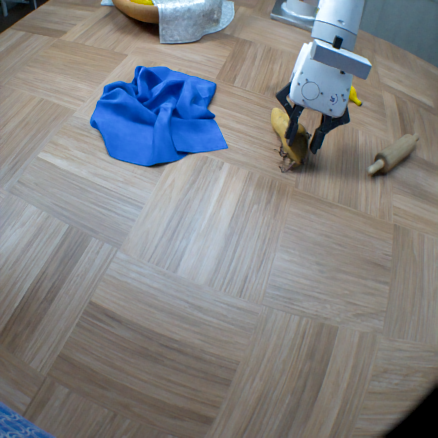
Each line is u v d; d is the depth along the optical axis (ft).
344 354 1.095
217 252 1.479
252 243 1.508
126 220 1.583
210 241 1.517
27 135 1.933
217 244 1.507
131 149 1.872
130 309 1.290
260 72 2.415
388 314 1.192
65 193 1.671
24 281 1.338
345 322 1.203
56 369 1.080
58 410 0.951
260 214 1.615
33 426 0.859
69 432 0.885
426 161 1.866
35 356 1.107
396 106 2.262
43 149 1.863
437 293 1.208
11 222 1.537
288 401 0.981
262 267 1.424
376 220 1.568
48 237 1.499
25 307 1.254
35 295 1.299
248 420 0.940
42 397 0.982
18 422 0.810
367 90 2.370
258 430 0.901
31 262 1.405
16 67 2.413
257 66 2.466
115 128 1.953
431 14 4.560
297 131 1.776
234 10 3.134
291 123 1.686
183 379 1.083
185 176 1.766
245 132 1.991
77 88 2.231
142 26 2.824
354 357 1.075
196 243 1.510
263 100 2.197
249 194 1.695
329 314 1.242
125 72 2.356
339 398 0.948
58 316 1.244
